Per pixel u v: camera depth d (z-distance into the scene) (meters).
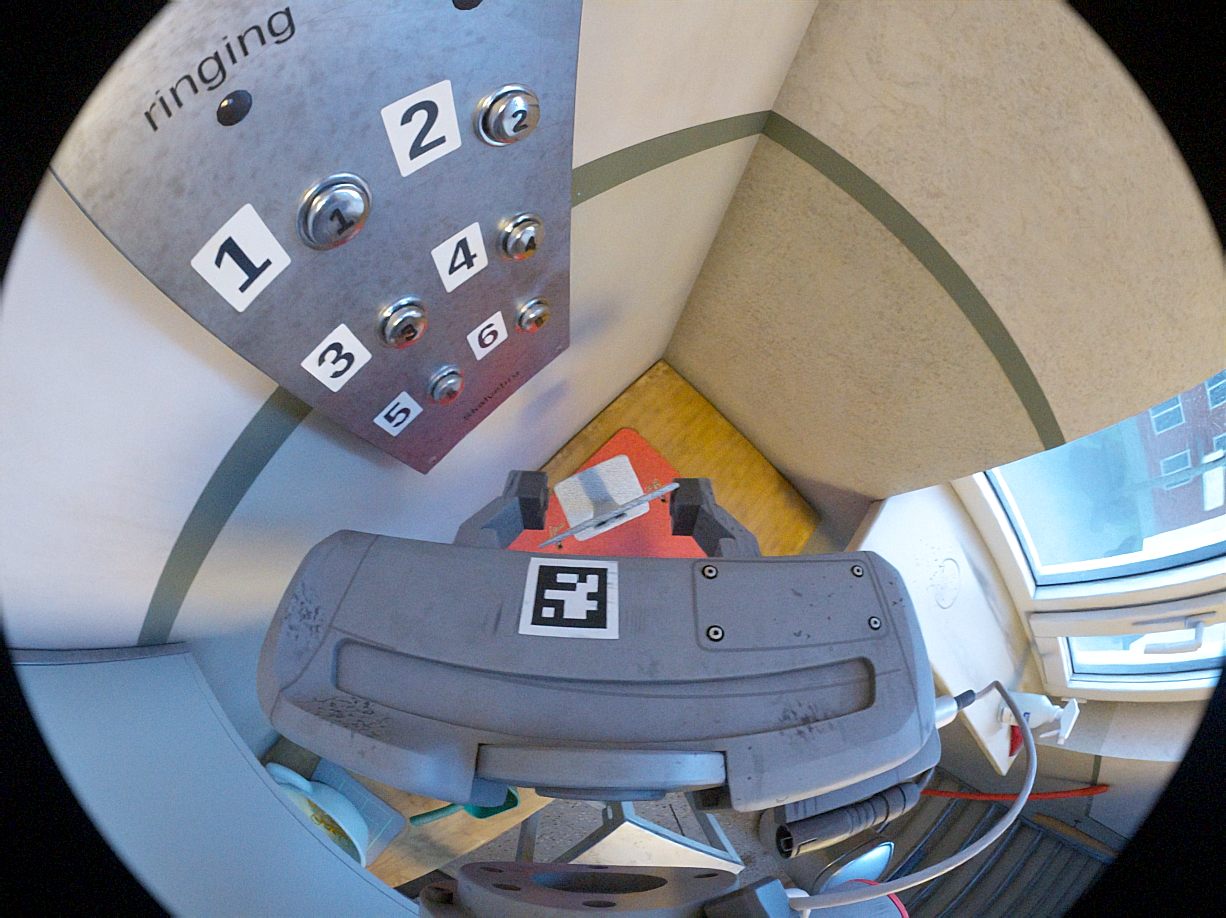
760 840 0.982
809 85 0.145
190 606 0.096
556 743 0.065
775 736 0.066
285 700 0.051
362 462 0.180
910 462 0.331
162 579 0.072
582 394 0.419
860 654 0.080
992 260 0.139
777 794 0.054
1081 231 0.063
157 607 0.070
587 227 0.182
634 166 0.161
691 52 0.101
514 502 0.135
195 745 0.055
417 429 0.167
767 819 0.984
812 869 0.604
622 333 0.364
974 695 0.071
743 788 0.056
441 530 0.378
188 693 0.074
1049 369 0.140
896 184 0.162
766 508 0.539
